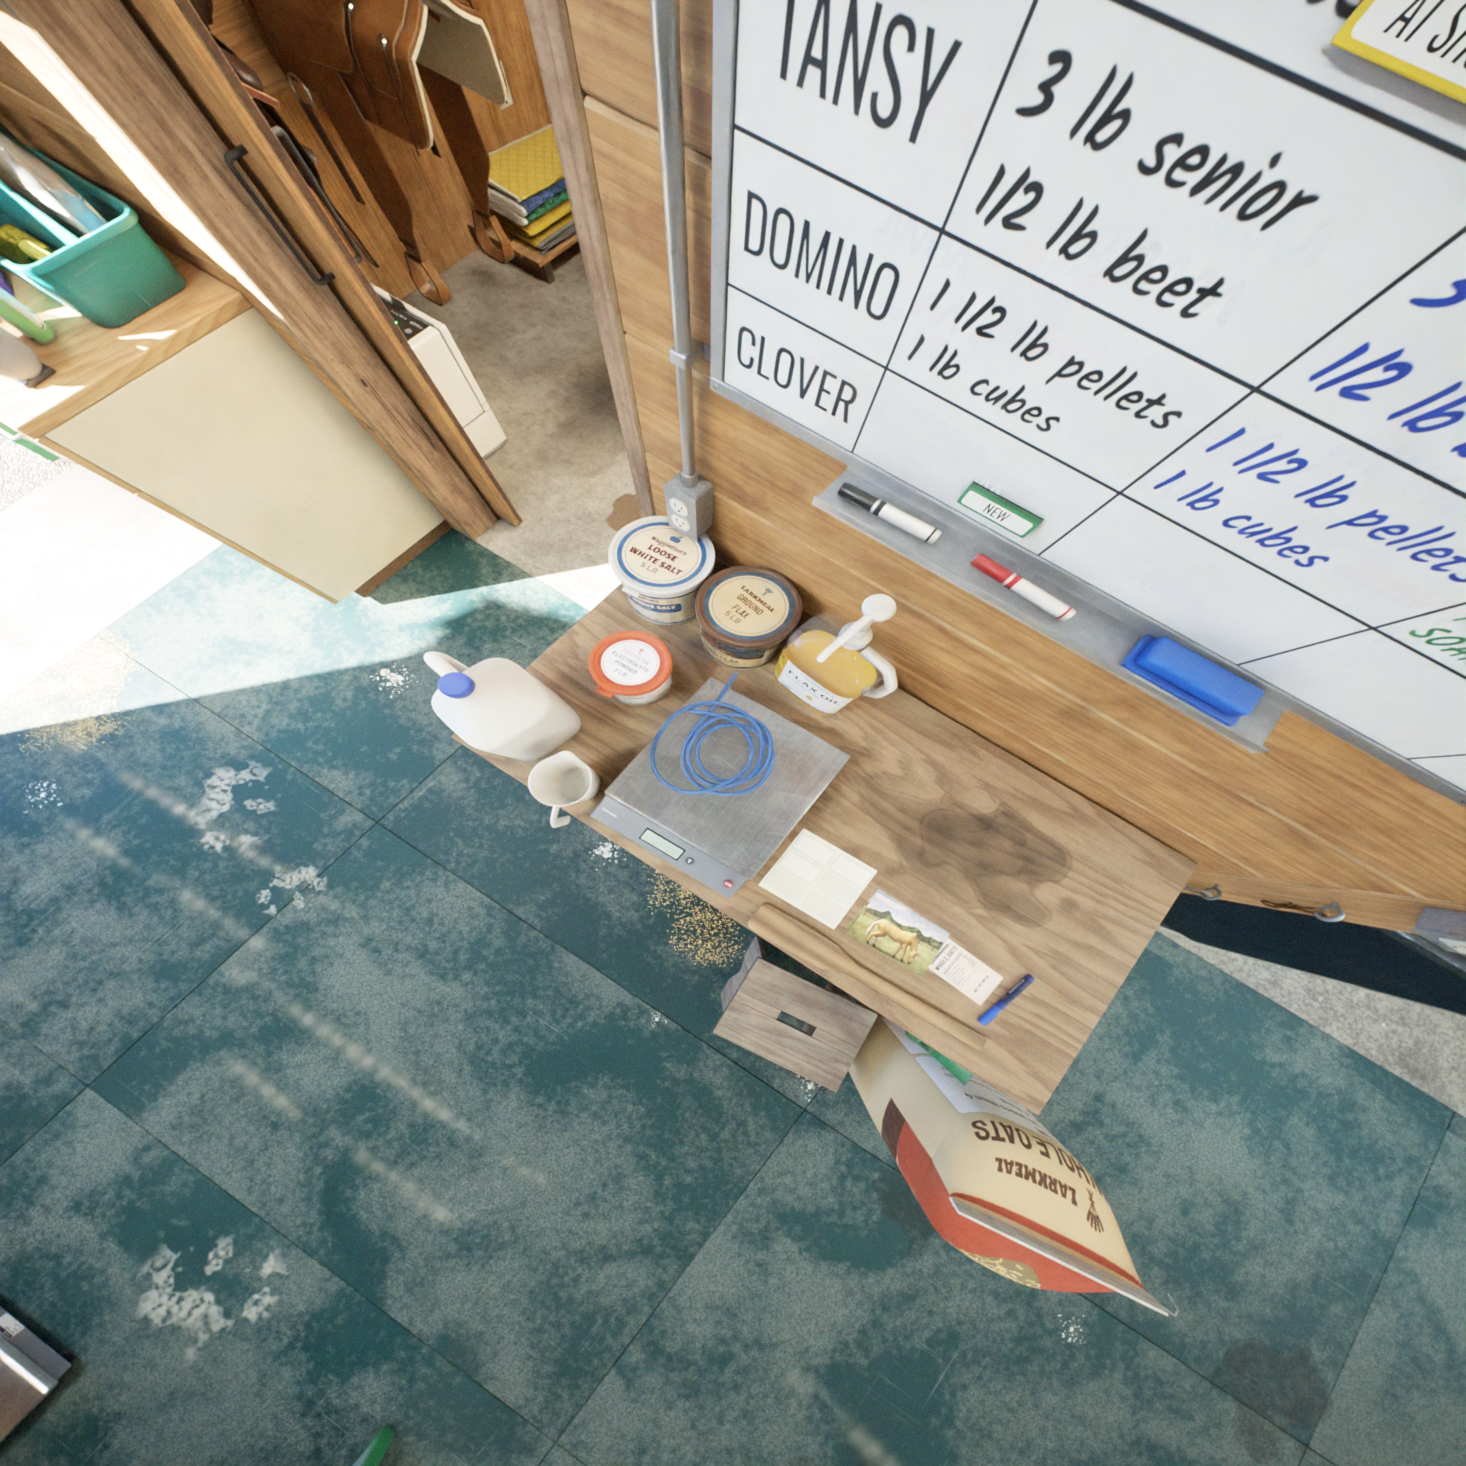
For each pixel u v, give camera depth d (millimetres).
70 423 978
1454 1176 1571
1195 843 846
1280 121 213
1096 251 278
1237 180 232
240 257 928
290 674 1734
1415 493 294
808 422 497
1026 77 240
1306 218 231
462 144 1682
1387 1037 1655
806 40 269
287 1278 1358
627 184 400
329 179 1720
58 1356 1276
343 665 1751
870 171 302
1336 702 445
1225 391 301
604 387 2077
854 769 890
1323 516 329
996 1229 857
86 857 1567
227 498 1267
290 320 1043
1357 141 207
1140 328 297
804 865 846
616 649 794
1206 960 1680
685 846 787
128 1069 1447
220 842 1598
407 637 1787
